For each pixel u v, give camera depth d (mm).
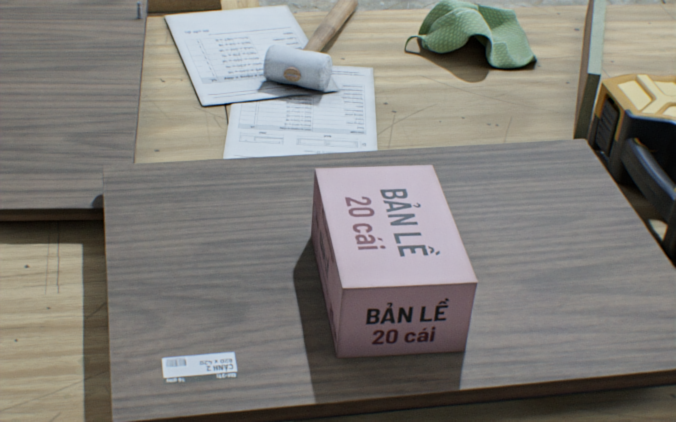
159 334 1077
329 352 1068
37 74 1554
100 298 1224
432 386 1038
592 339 1103
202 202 1261
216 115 1558
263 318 1104
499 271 1185
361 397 1021
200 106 1576
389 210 1112
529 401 1128
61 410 1085
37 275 1251
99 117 1469
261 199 1272
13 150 1393
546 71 1717
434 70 1701
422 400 1035
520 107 1621
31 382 1114
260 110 1574
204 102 1578
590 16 1709
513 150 1387
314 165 1336
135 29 1683
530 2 3633
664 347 1099
